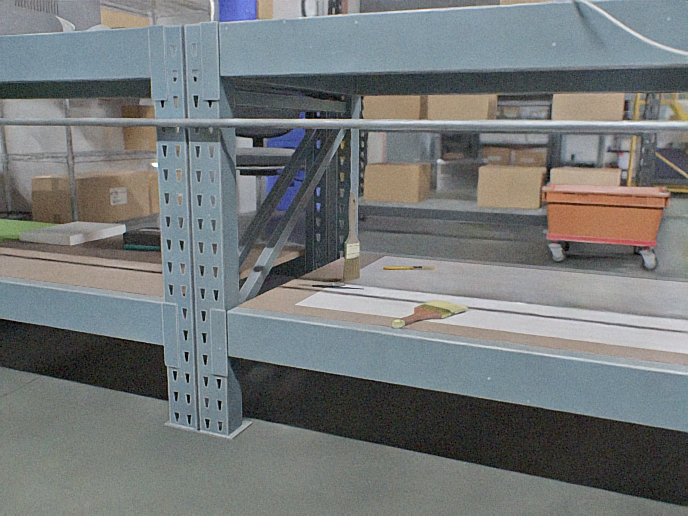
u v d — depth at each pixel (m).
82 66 1.412
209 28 1.271
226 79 1.316
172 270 1.419
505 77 1.781
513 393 1.172
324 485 1.261
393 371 1.257
